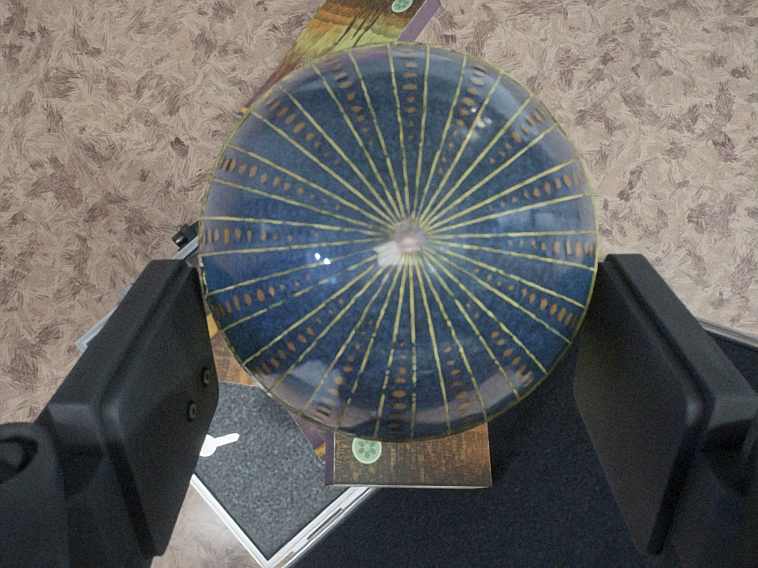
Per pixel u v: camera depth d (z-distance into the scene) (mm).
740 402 70
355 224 68
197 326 105
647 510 84
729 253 573
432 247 67
